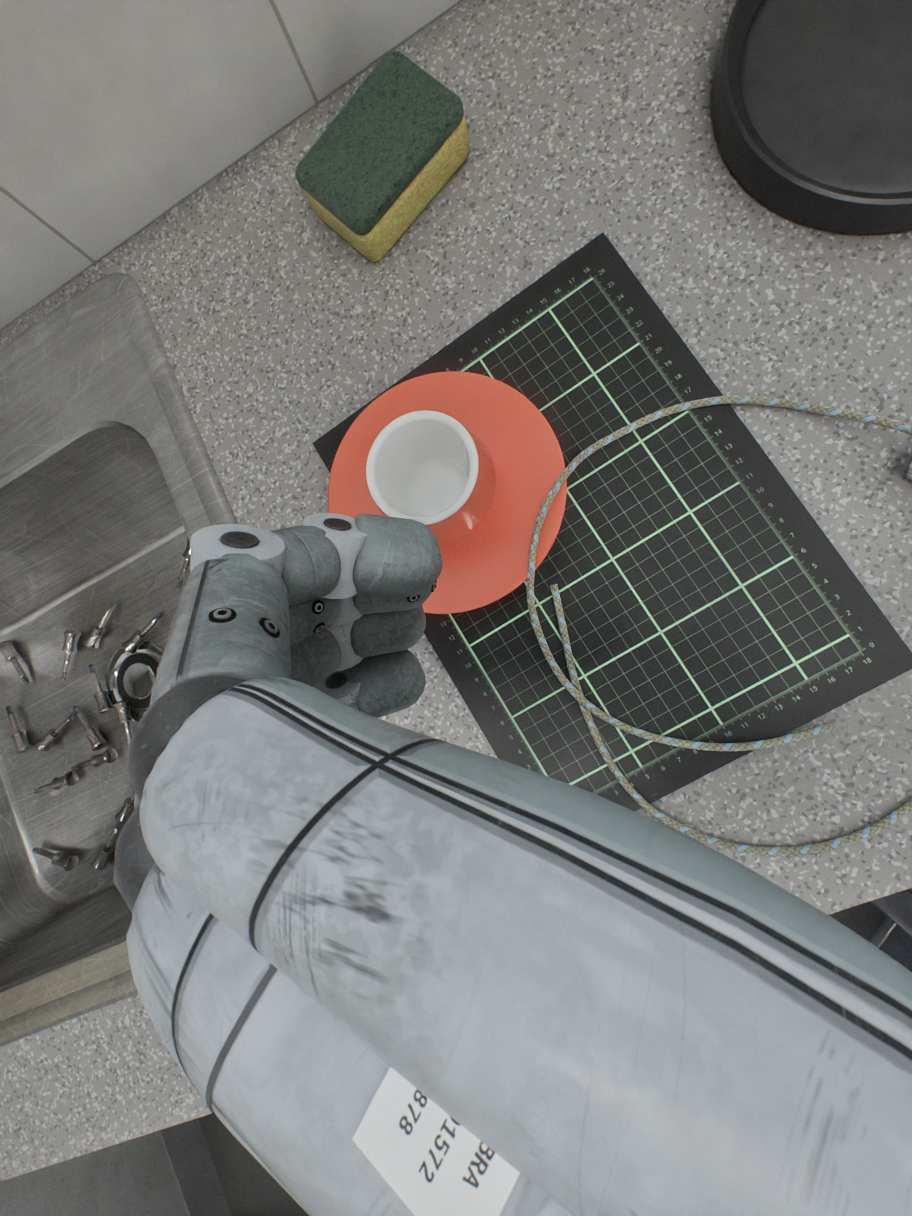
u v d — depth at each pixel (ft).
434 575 0.386
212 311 1.174
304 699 0.178
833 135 0.871
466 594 0.963
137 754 0.176
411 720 1.048
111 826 1.839
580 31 1.018
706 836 0.916
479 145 1.054
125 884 0.212
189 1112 1.125
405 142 0.976
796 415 0.918
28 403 1.265
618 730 0.953
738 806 0.918
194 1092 1.124
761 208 0.940
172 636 0.224
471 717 1.022
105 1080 1.172
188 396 1.180
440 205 1.068
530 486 0.950
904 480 0.880
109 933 1.252
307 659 0.460
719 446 0.931
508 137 1.042
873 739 0.878
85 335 1.236
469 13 1.067
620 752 0.951
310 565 0.327
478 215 1.050
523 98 1.038
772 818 0.906
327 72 1.085
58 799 1.890
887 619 0.869
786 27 0.892
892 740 0.872
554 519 0.930
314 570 0.332
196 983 0.173
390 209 1.009
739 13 0.891
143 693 1.816
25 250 1.152
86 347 1.234
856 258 0.905
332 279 1.114
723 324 0.947
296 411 1.122
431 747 0.168
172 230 1.203
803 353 0.918
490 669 1.005
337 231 1.093
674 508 0.944
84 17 0.862
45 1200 3.313
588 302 0.987
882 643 0.869
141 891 0.203
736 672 0.914
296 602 0.333
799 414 0.917
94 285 1.228
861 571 0.889
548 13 1.033
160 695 0.200
